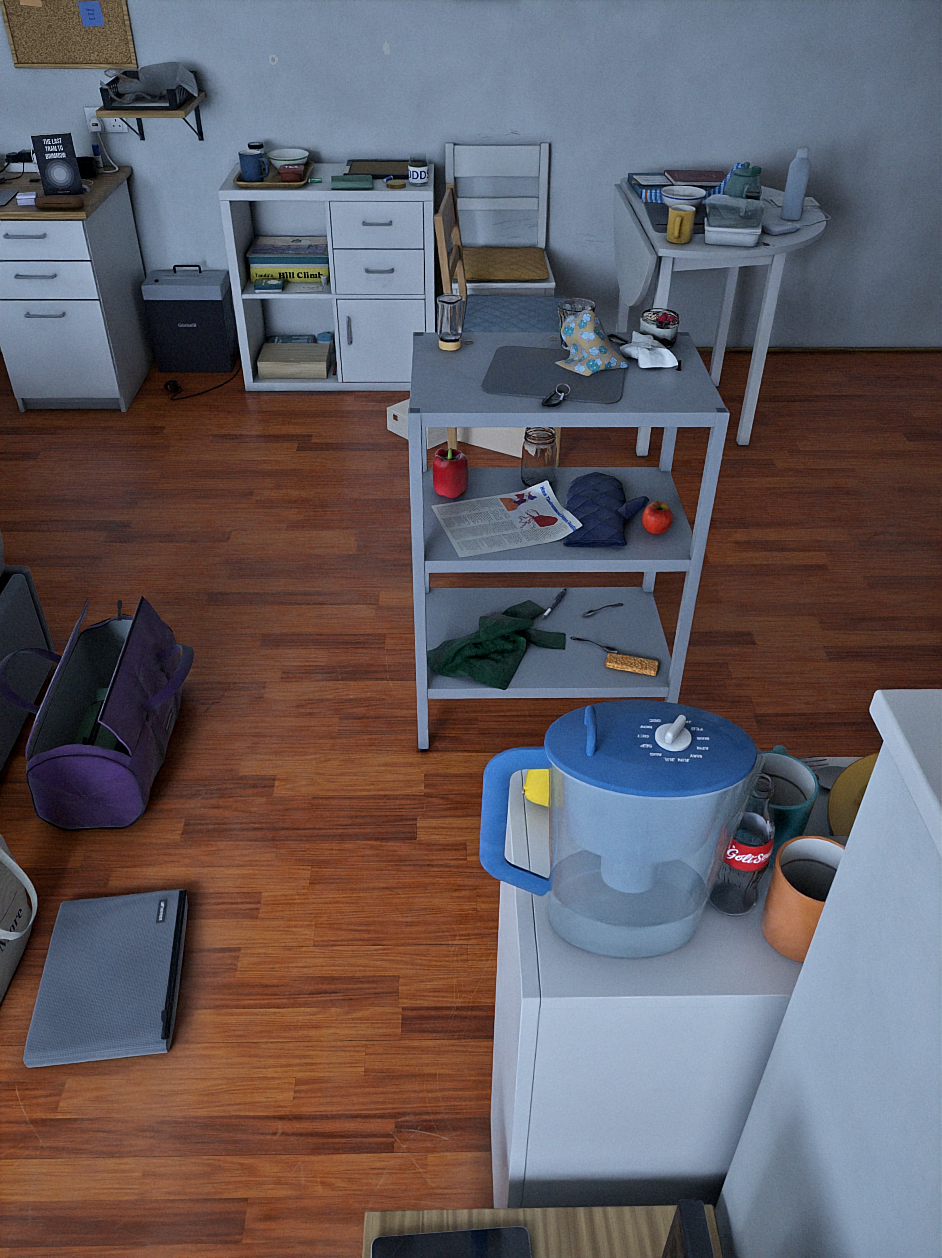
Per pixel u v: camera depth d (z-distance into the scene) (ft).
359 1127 5.540
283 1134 5.507
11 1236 5.092
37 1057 5.740
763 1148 3.229
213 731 8.014
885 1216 2.322
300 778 7.616
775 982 3.111
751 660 8.773
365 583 9.646
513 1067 3.487
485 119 12.342
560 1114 3.509
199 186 12.750
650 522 6.931
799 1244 2.899
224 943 6.464
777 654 8.841
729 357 14.039
